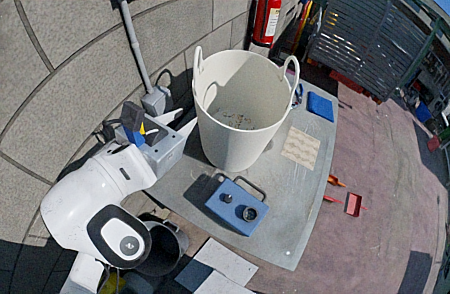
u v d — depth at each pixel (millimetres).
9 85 135
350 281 897
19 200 198
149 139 278
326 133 750
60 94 253
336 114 819
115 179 216
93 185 192
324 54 1840
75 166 359
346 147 1720
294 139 727
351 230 1206
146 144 282
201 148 702
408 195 1279
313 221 538
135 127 229
